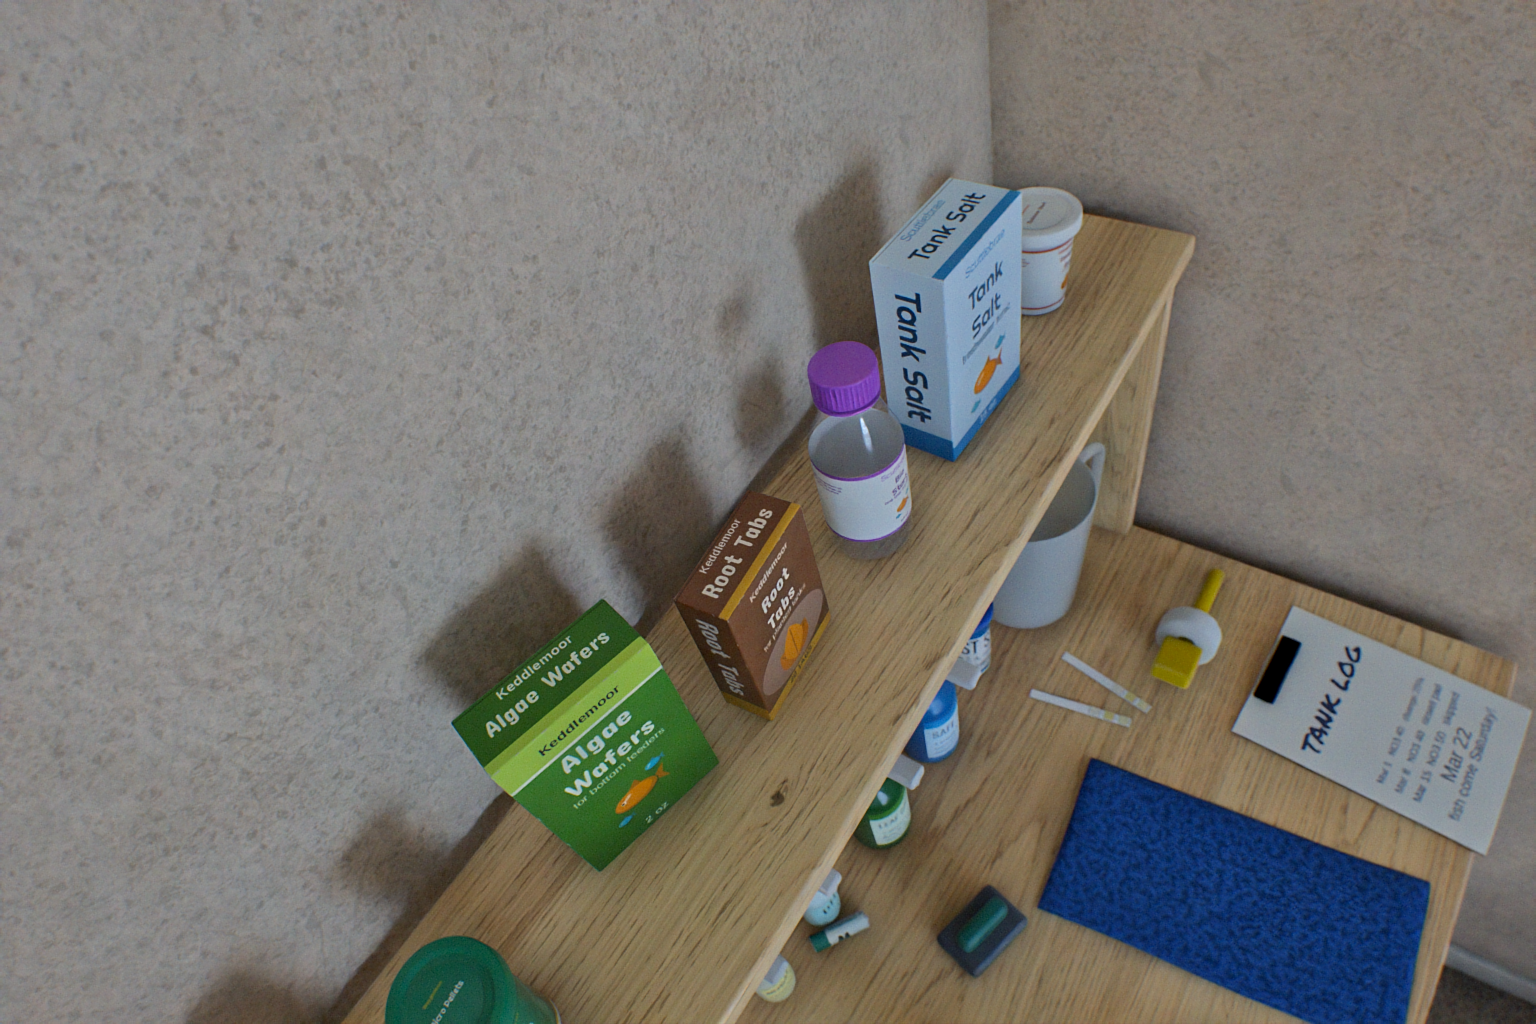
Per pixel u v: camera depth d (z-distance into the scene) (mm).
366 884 408
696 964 390
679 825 433
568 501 432
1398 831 660
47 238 218
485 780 454
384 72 281
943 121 607
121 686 279
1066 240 547
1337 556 788
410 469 349
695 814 434
